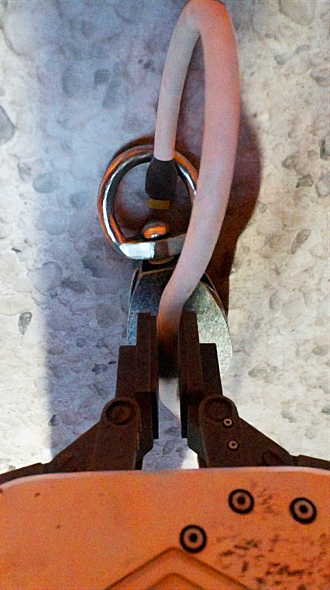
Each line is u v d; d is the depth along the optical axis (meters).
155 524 0.104
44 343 0.252
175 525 0.104
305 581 0.095
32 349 0.253
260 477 0.113
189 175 0.198
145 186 0.197
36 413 0.276
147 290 0.209
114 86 0.190
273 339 0.257
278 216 0.222
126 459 0.133
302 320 0.252
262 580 0.095
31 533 0.103
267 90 0.194
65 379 0.265
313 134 0.203
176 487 0.111
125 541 0.101
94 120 0.196
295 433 0.295
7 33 0.179
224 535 0.102
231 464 0.131
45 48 0.182
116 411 0.146
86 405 0.275
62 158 0.204
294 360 0.265
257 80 0.191
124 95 0.192
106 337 0.252
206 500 0.108
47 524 0.104
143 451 0.155
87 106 0.193
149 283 0.207
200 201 0.111
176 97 0.165
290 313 0.249
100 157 0.204
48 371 0.261
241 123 0.200
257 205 0.218
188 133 0.201
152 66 0.187
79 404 0.274
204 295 0.212
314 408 0.285
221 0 0.177
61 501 0.109
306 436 0.297
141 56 0.185
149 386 0.149
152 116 0.197
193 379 0.151
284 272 0.237
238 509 0.106
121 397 0.149
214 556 0.099
